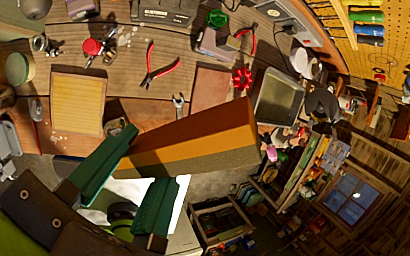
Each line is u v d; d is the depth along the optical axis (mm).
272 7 276
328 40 368
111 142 79
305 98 635
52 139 258
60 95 227
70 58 216
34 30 113
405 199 455
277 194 2291
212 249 1338
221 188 2164
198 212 1897
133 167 100
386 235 527
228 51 325
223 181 2101
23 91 167
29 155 731
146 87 341
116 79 298
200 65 377
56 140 266
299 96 569
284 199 1616
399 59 161
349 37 216
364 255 663
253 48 412
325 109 501
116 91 310
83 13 160
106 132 309
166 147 78
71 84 234
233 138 65
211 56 351
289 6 264
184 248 1151
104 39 222
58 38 177
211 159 74
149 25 274
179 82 374
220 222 2196
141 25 265
